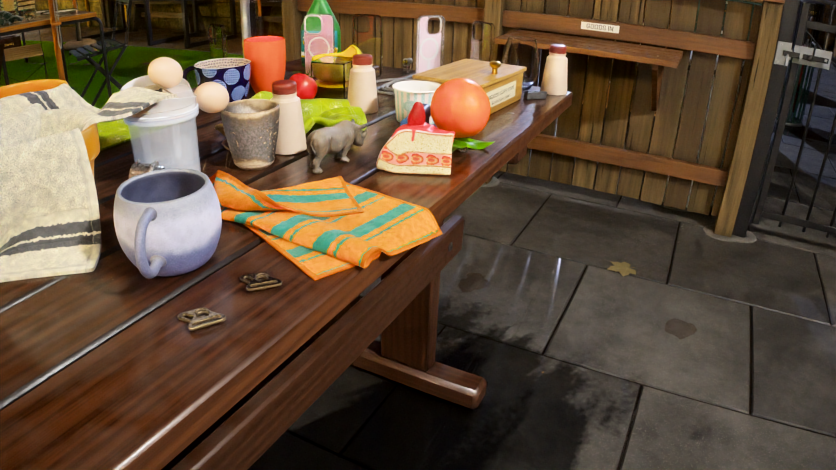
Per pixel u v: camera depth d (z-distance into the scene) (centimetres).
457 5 262.9
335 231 63.9
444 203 76.9
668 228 243.8
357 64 108.9
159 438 38.8
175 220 53.6
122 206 53.4
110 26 855.2
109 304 52.7
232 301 54.0
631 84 239.8
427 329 144.0
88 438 37.6
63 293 54.0
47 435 37.4
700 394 150.5
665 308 188.8
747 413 143.3
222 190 71.9
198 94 76.9
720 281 204.3
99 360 45.3
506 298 193.9
